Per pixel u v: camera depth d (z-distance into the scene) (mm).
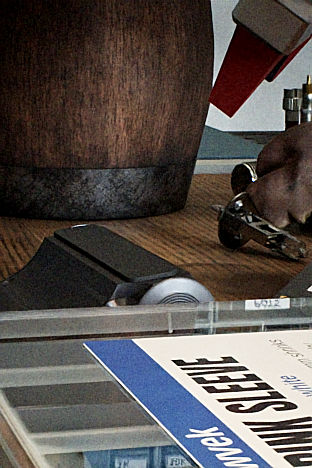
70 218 635
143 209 644
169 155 642
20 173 630
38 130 618
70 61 606
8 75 614
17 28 610
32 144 622
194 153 663
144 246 575
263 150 634
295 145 616
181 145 646
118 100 613
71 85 608
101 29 605
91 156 622
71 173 625
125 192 634
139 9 610
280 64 403
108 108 614
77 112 612
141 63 613
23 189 633
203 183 764
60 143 619
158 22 615
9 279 457
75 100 610
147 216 651
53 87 609
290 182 607
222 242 565
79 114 613
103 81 609
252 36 346
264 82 1669
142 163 632
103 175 627
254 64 353
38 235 598
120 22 607
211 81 659
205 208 677
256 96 1672
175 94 629
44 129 617
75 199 630
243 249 571
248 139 1010
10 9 612
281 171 614
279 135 632
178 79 628
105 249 426
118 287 389
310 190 603
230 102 368
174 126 636
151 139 629
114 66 609
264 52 348
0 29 614
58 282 428
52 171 625
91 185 628
